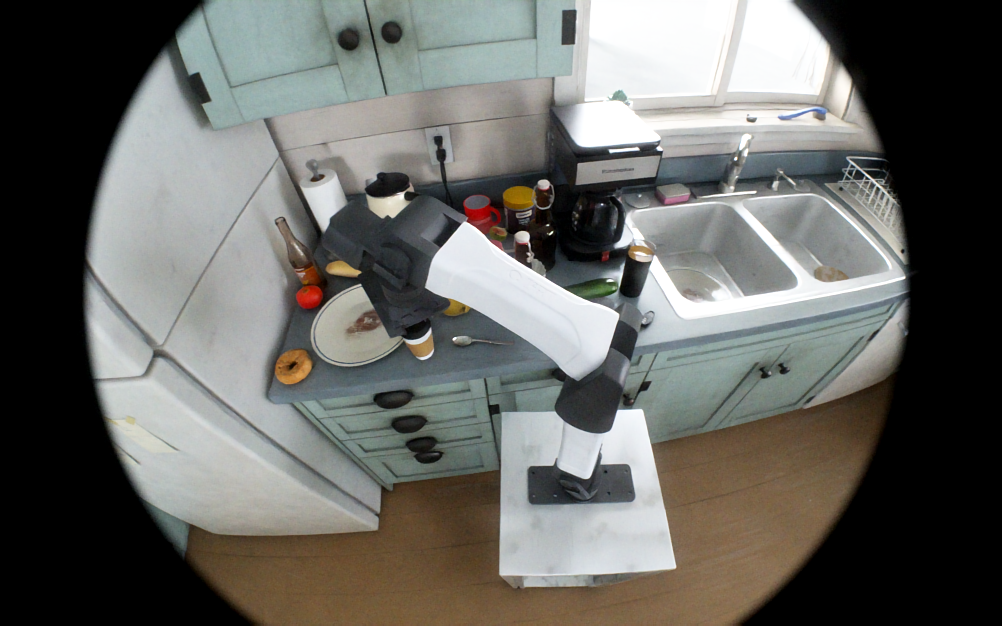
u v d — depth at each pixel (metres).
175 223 0.565
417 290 0.408
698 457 1.438
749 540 1.193
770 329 0.810
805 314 0.800
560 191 1.014
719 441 1.474
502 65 0.630
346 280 0.992
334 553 1.276
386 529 1.336
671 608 1.079
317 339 0.828
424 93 0.936
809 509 1.222
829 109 1.131
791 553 1.122
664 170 1.170
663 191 1.132
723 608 1.044
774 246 0.969
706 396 1.149
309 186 0.900
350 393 0.776
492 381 0.878
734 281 1.143
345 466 1.124
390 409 0.921
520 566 0.577
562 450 0.518
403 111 0.963
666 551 0.571
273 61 0.574
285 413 0.841
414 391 0.884
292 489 0.859
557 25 0.590
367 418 0.943
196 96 0.575
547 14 0.575
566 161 0.834
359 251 0.380
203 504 0.939
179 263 0.568
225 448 0.652
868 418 1.427
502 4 0.564
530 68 0.639
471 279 0.326
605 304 0.868
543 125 1.041
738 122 1.045
